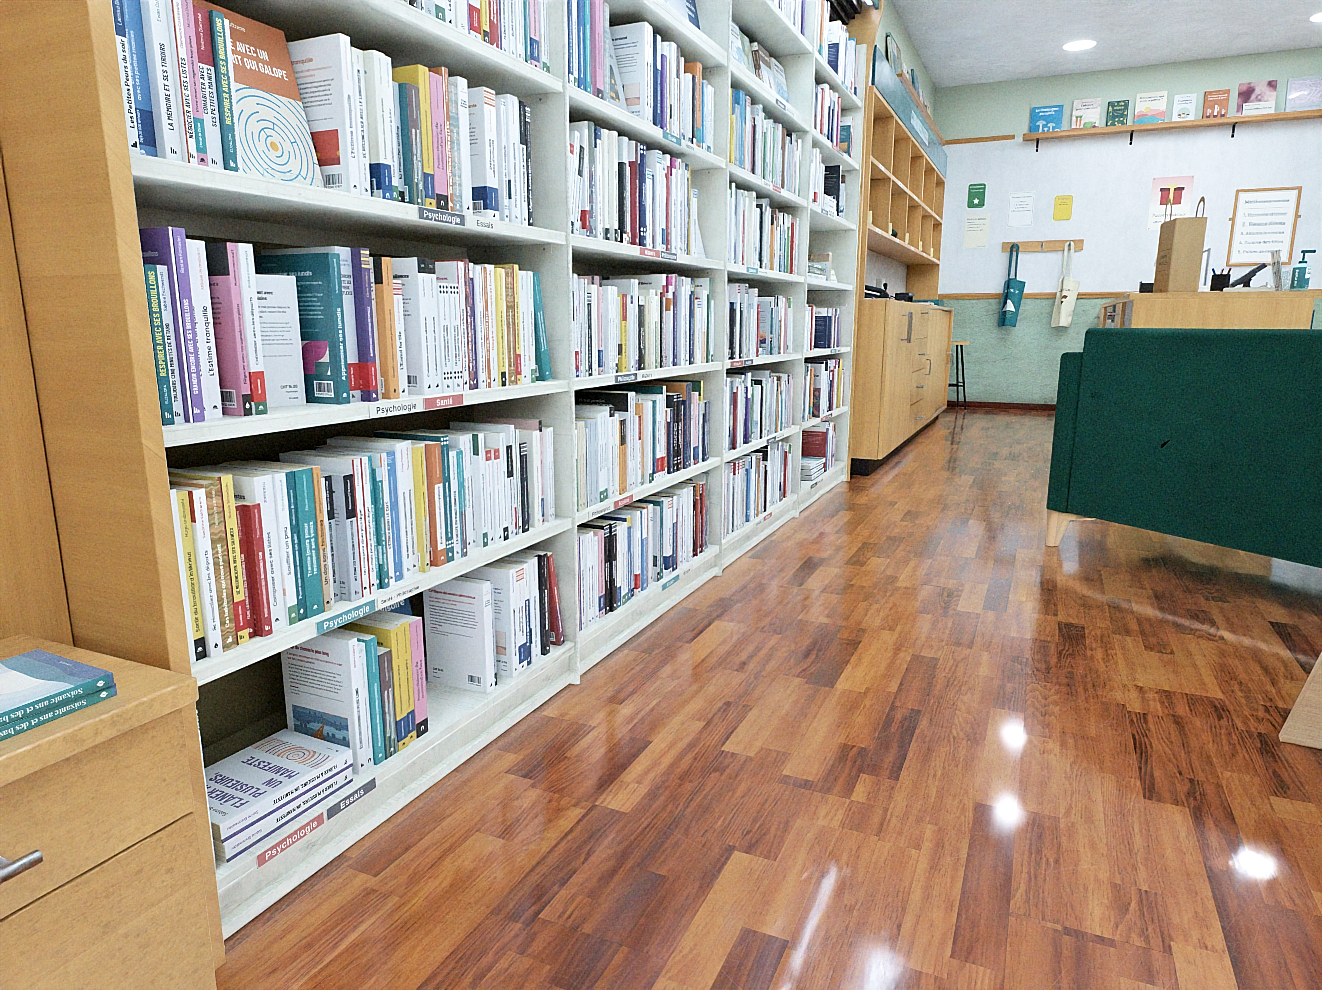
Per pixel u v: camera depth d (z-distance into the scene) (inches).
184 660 38.23
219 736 52.30
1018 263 298.75
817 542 121.40
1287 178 263.28
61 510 38.86
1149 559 112.88
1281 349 91.00
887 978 40.74
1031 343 301.74
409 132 50.45
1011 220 297.02
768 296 119.34
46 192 35.17
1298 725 63.10
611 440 77.26
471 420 72.57
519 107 60.35
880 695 71.64
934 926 44.25
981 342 308.52
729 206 100.00
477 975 40.90
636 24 76.56
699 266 93.83
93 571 38.70
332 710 51.32
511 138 59.46
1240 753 62.06
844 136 152.18
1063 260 290.94
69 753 28.92
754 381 117.05
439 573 55.43
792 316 127.11
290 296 46.09
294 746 50.54
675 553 93.59
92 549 38.43
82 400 36.73
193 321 38.65
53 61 33.53
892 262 249.49
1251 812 54.58
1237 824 53.28
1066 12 226.22
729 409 106.42
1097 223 286.57
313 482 46.01
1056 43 251.35
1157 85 272.60
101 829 30.97
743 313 107.30
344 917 44.87
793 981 40.55
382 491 50.76
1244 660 79.15
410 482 53.69
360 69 46.54
